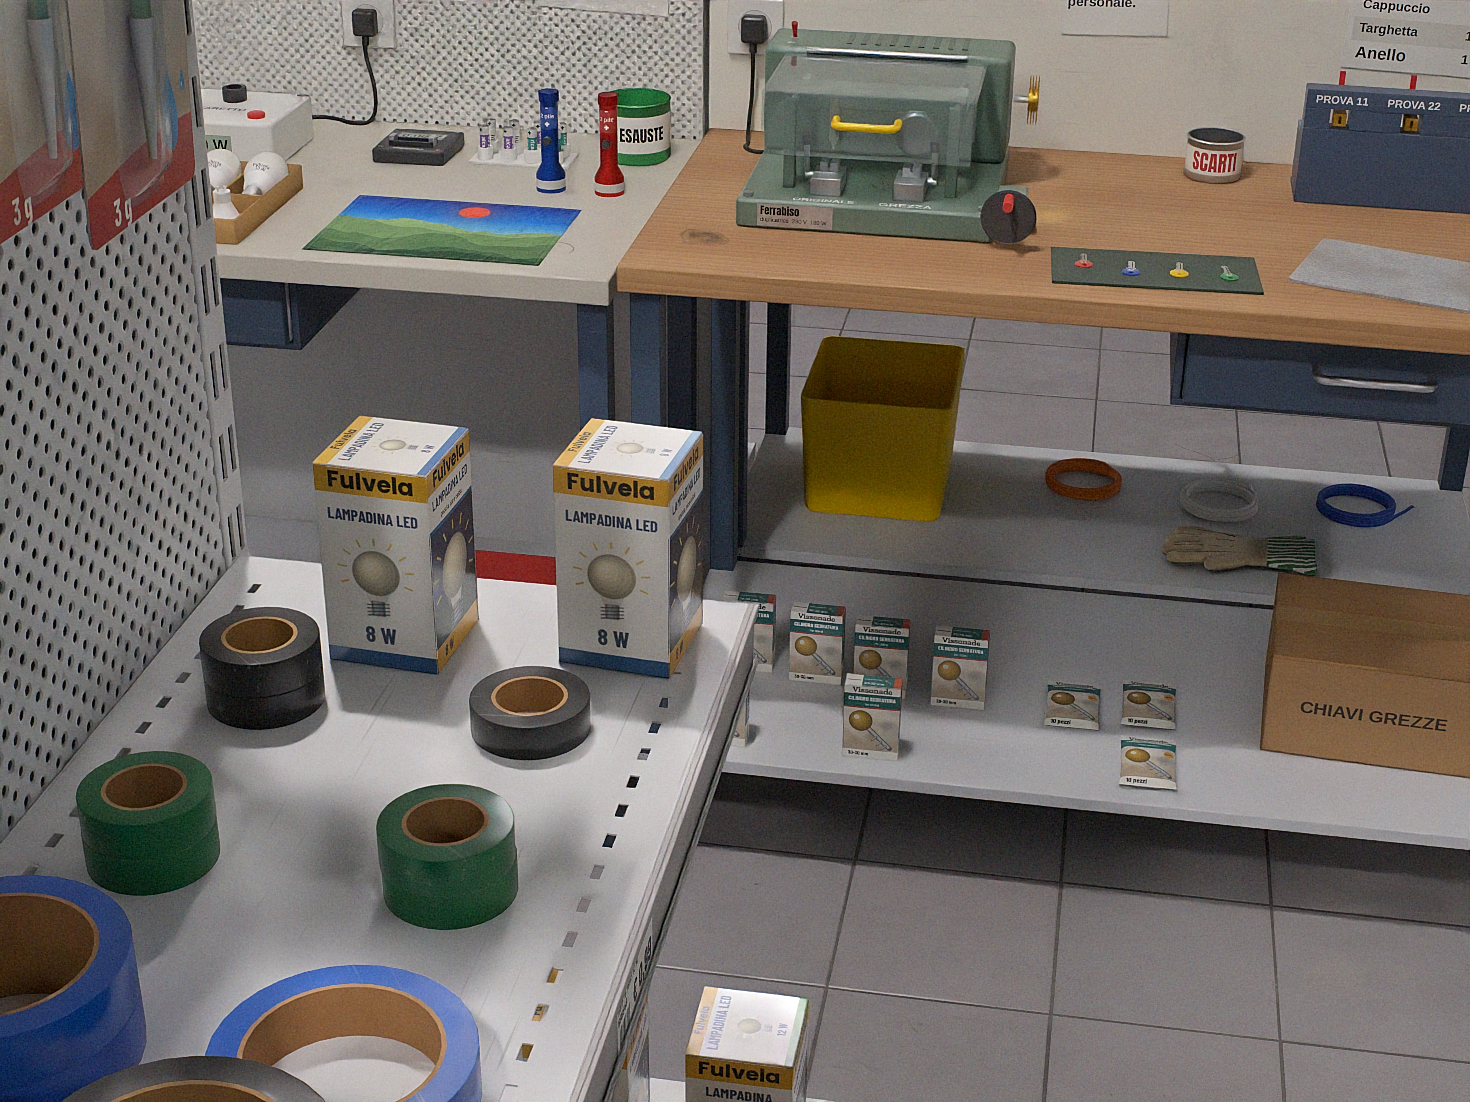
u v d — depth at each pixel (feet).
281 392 11.989
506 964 2.977
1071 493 12.505
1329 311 8.496
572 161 10.352
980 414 15.086
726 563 11.673
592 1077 2.776
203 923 3.051
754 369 15.778
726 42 10.471
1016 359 16.004
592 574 3.614
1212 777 9.914
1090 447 14.607
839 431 12.039
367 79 10.885
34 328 3.203
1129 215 9.533
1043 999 9.404
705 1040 3.956
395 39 10.742
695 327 11.178
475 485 12.038
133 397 3.565
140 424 3.602
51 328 3.257
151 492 3.670
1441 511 12.432
